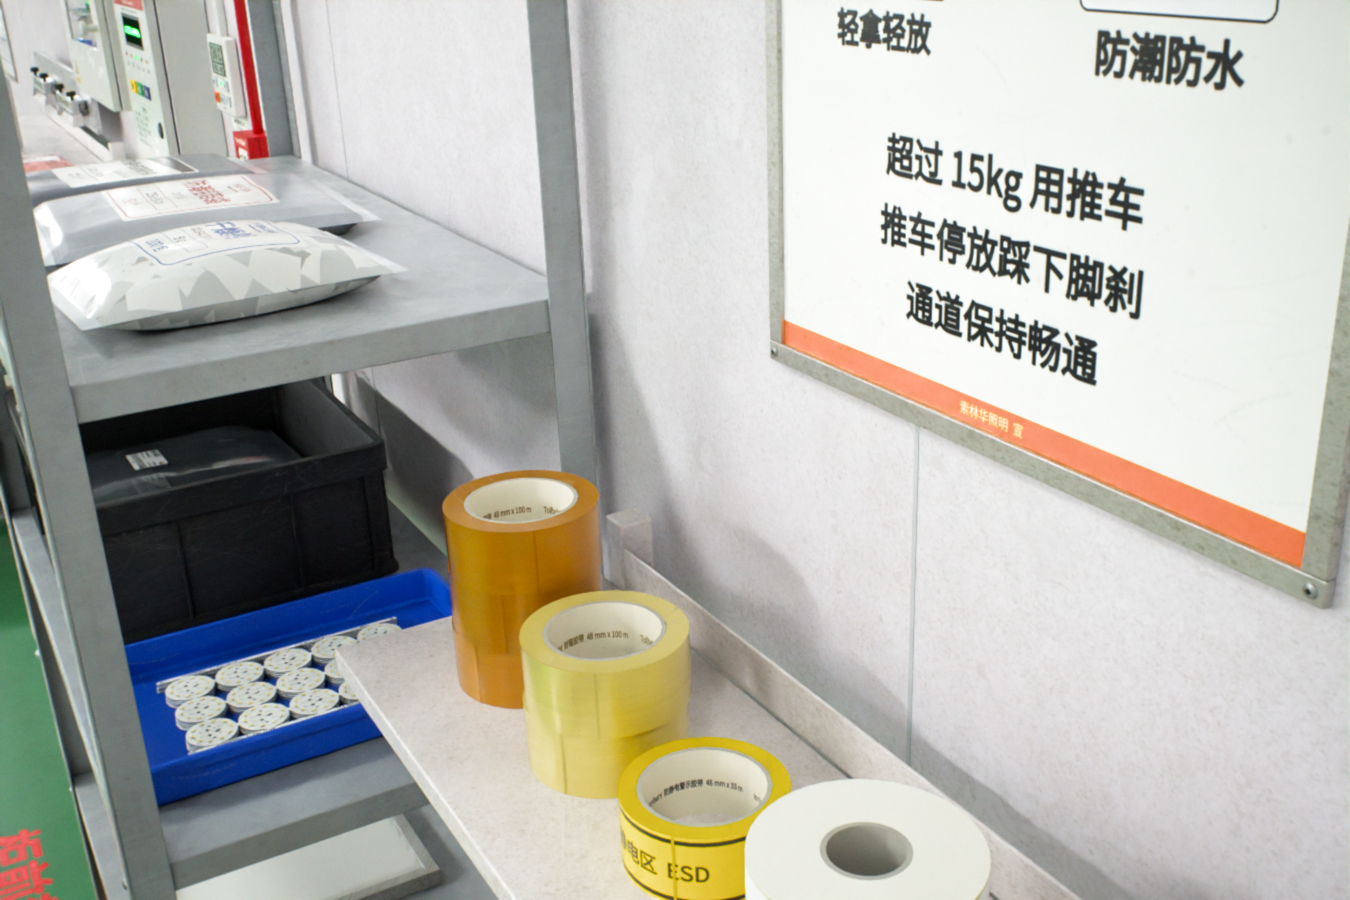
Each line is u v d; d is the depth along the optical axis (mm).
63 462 1038
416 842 1842
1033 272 750
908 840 706
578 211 1182
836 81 864
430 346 1158
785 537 1046
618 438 1265
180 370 1064
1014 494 809
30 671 3472
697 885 816
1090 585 770
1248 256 629
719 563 1147
